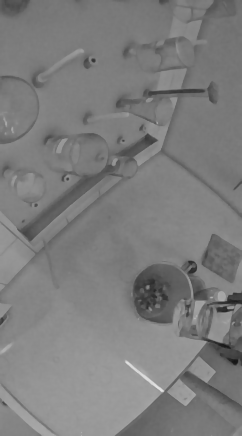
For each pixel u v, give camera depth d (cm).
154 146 53.4
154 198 69.0
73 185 49.0
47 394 52.7
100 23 13.0
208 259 63.3
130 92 32.0
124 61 22.9
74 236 64.4
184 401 128.5
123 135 45.2
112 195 68.4
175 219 67.5
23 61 13.4
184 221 67.6
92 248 63.7
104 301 60.3
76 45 15.3
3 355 54.6
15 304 58.6
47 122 25.8
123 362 56.4
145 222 66.6
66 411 51.7
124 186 69.6
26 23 8.4
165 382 55.3
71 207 46.5
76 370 55.2
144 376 55.6
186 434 122.3
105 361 56.2
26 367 54.3
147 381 55.3
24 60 13.4
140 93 34.1
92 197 64.2
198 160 65.1
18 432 71.8
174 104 49.7
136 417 52.3
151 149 53.7
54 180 40.3
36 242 45.4
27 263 61.7
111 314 59.5
